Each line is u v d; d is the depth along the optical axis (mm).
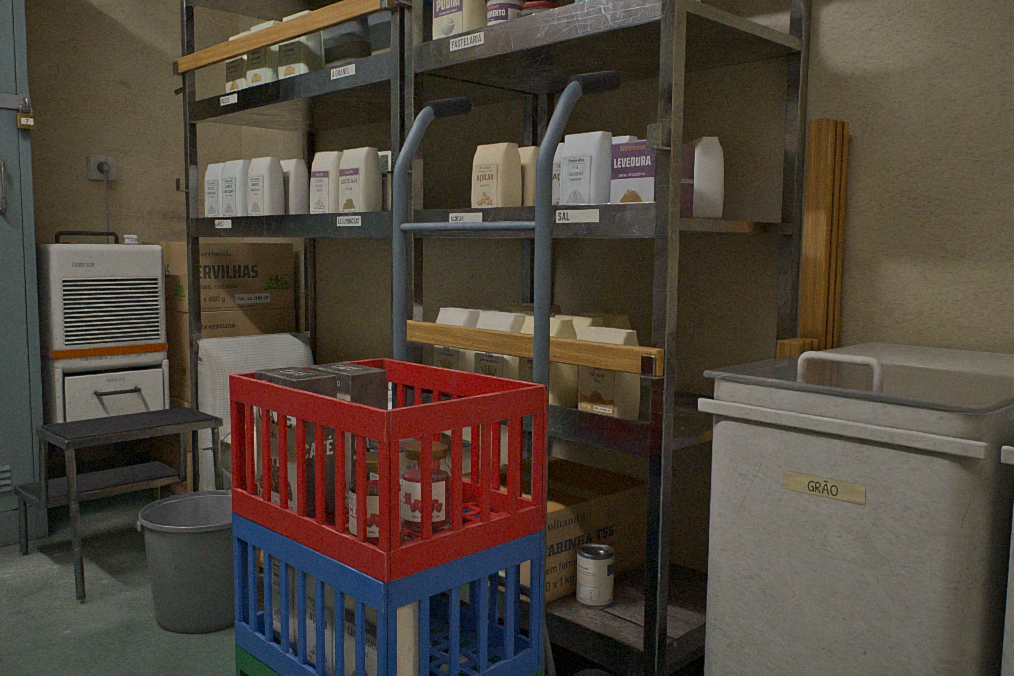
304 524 1197
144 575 2230
